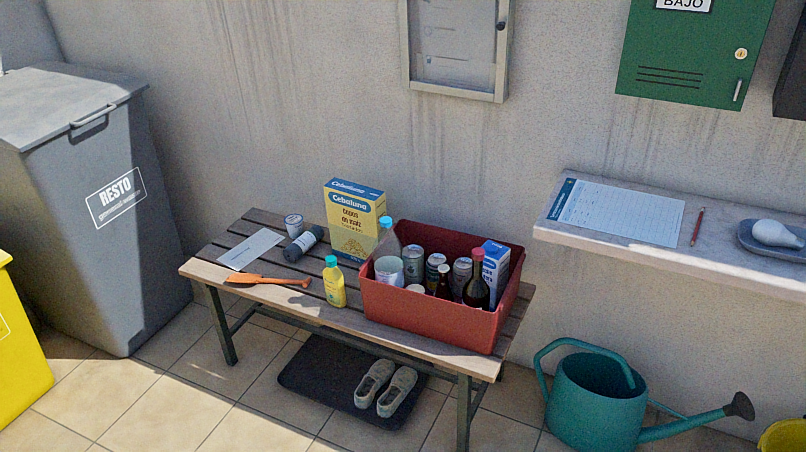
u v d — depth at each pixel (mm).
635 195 1522
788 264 1288
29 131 1697
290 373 2169
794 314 1581
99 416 2054
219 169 2319
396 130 1834
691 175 1499
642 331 1836
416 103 1747
